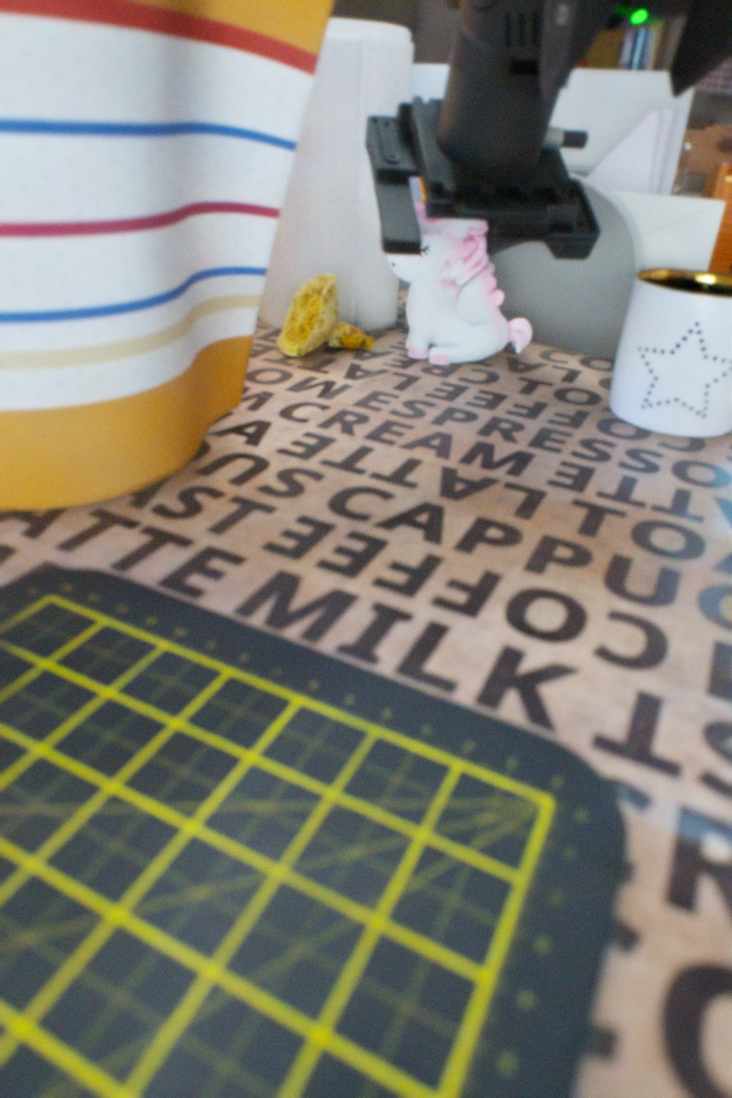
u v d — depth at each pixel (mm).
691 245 489
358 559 289
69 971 146
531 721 217
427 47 4524
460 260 492
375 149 402
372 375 485
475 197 371
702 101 4032
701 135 1420
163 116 278
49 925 154
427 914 161
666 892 172
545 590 277
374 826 179
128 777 188
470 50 332
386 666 235
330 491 338
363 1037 139
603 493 351
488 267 502
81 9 237
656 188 502
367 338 520
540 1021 143
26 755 193
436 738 205
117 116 258
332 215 515
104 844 171
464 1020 142
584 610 268
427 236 479
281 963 150
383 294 566
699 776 203
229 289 368
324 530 307
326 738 203
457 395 460
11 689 213
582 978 151
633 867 177
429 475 358
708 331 386
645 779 201
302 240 526
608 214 504
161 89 272
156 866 167
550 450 393
